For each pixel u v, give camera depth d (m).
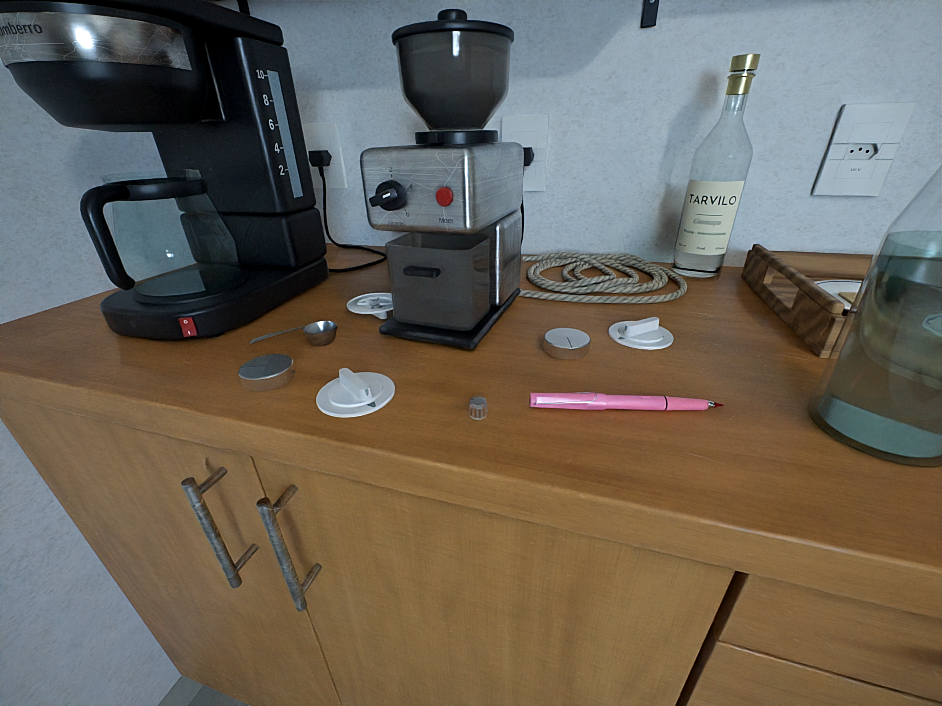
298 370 0.426
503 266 0.498
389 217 0.415
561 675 0.437
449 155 0.367
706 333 0.483
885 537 0.239
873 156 0.593
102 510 0.605
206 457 0.450
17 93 0.546
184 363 0.445
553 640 0.411
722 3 0.574
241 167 0.547
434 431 0.334
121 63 0.379
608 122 0.677
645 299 0.564
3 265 0.554
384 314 0.537
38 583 0.634
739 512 0.257
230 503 0.481
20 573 0.611
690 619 0.339
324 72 0.776
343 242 0.933
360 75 0.759
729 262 0.718
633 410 0.353
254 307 0.529
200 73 0.447
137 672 0.804
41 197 0.582
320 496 0.418
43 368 0.442
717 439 0.318
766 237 0.685
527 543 0.356
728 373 0.403
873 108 0.570
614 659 0.395
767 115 0.614
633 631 0.368
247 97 0.502
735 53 0.593
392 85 0.750
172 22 0.404
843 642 0.302
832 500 0.264
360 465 0.328
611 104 0.665
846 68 0.566
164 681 0.863
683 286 0.599
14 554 0.602
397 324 0.486
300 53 0.773
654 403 0.345
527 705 0.489
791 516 0.253
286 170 0.561
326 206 0.904
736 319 0.516
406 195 0.397
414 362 0.436
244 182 0.556
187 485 0.405
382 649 0.537
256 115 0.512
